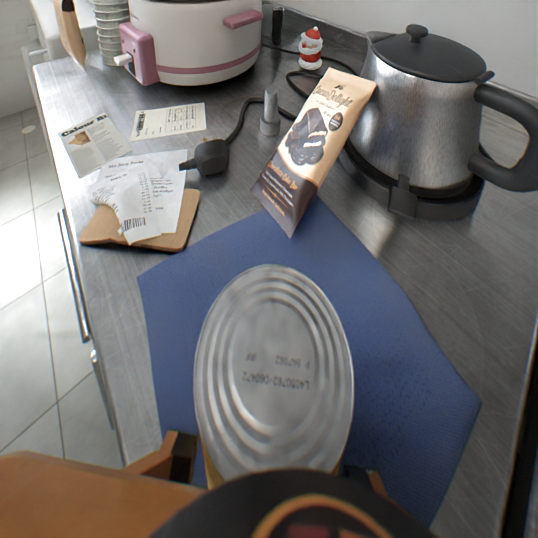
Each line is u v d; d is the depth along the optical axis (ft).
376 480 0.405
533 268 0.887
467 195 1.040
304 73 1.873
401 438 0.596
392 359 0.699
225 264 0.878
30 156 4.421
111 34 1.875
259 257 0.898
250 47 1.758
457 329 0.756
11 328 2.643
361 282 0.840
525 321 0.773
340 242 0.937
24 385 2.334
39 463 0.328
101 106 1.561
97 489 0.310
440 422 0.613
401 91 1.007
